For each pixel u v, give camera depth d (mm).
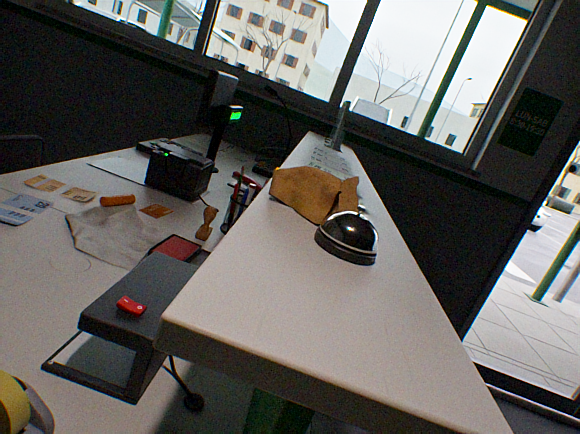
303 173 589
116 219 811
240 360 256
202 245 890
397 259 543
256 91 2212
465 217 2324
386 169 2295
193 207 1092
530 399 2520
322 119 2256
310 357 266
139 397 450
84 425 404
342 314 338
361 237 460
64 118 2408
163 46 2313
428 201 2321
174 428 437
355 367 273
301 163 1022
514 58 2144
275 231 472
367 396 254
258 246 411
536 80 2091
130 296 474
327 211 548
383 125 2308
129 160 1267
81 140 2435
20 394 343
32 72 2352
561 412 2523
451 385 296
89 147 2442
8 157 1095
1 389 334
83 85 2342
